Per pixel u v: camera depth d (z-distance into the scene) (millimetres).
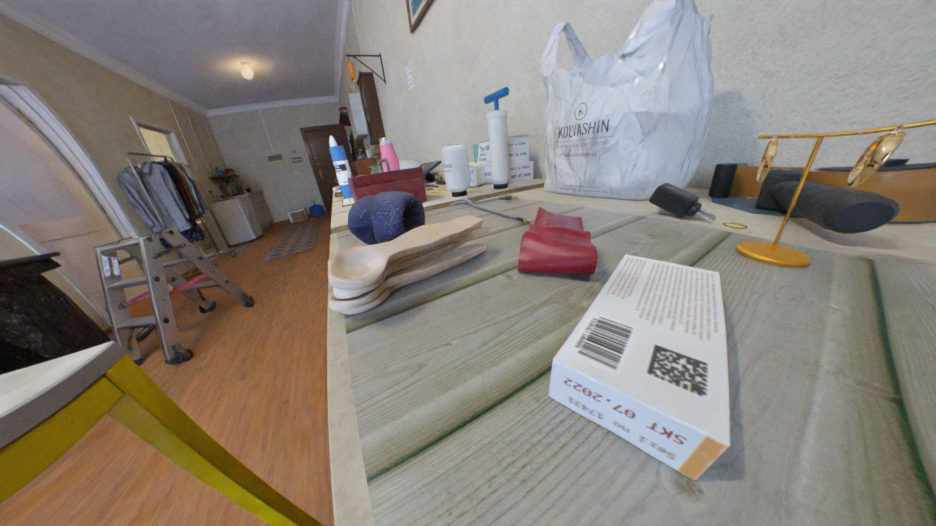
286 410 892
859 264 129
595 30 476
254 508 244
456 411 86
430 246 172
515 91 749
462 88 996
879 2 213
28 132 1485
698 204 248
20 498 634
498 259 208
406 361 112
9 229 1186
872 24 217
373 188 508
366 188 501
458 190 584
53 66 1641
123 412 151
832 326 90
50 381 115
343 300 149
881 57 218
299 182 5577
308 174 5614
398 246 157
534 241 173
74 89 1726
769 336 92
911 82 211
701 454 51
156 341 1433
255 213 4483
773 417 64
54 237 1721
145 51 2089
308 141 5366
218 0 1748
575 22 506
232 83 3394
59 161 1590
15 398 106
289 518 278
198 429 203
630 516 52
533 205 394
